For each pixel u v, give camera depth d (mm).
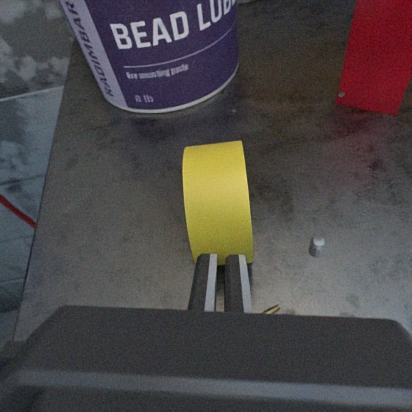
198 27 320
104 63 346
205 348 80
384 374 73
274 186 296
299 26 457
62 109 411
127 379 72
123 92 368
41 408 68
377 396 70
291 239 262
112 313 91
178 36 316
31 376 73
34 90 612
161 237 279
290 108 357
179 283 252
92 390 72
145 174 326
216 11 323
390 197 274
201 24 319
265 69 406
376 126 324
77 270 270
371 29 284
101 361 76
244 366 75
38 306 256
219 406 69
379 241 252
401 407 69
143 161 337
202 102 383
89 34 324
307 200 283
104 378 73
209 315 90
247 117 357
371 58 301
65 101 421
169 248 272
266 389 71
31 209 850
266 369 74
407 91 349
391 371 74
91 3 293
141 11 292
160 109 376
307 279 241
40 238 295
